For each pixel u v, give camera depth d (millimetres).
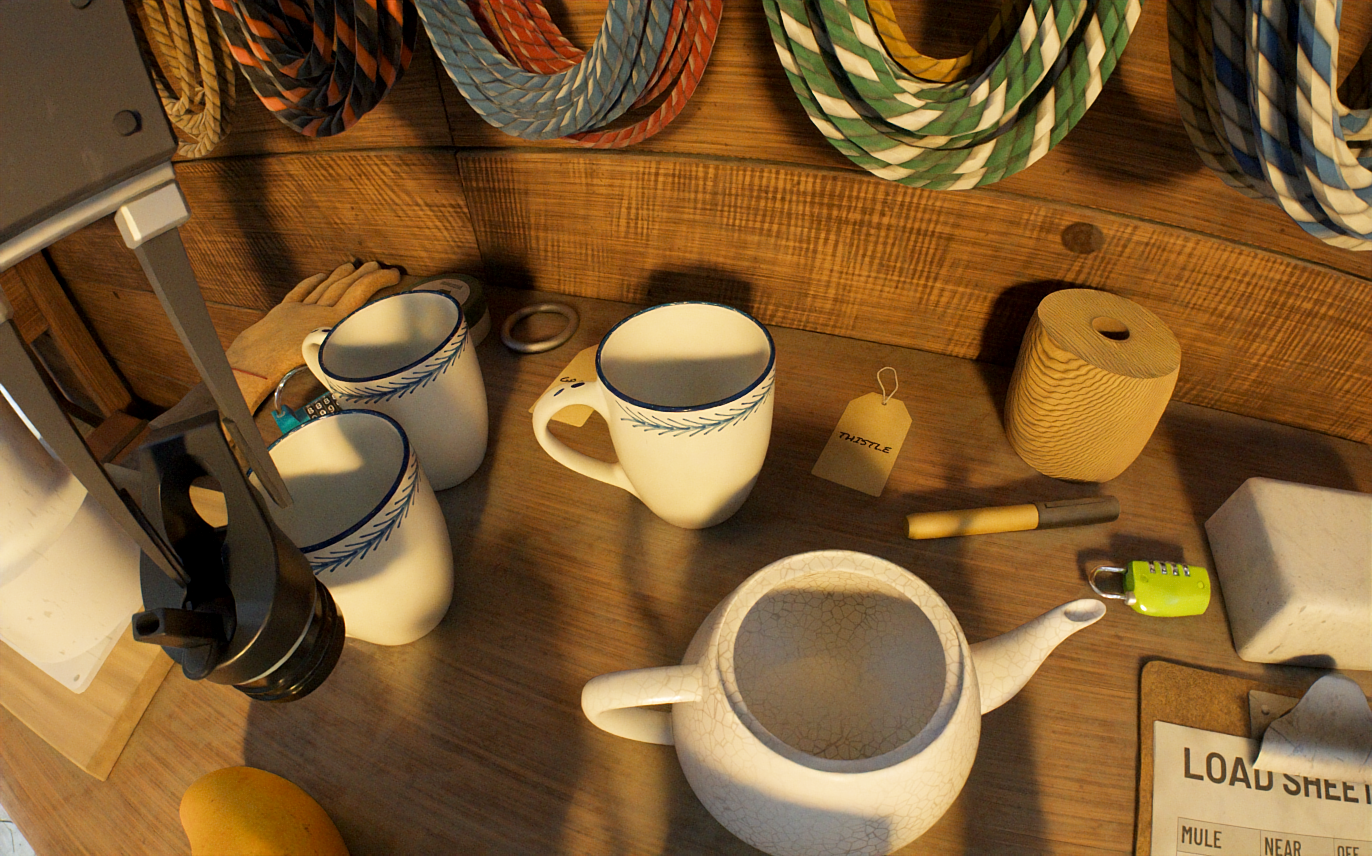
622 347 342
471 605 334
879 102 202
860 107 229
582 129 263
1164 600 292
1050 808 236
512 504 387
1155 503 355
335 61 287
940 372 459
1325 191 147
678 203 470
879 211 421
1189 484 363
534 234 534
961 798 245
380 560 257
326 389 483
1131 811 228
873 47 196
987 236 405
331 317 528
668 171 454
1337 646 242
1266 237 326
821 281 474
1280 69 145
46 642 259
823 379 459
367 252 619
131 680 272
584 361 487
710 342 361
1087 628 300
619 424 307
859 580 285
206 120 358
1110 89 315
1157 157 328
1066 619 224
